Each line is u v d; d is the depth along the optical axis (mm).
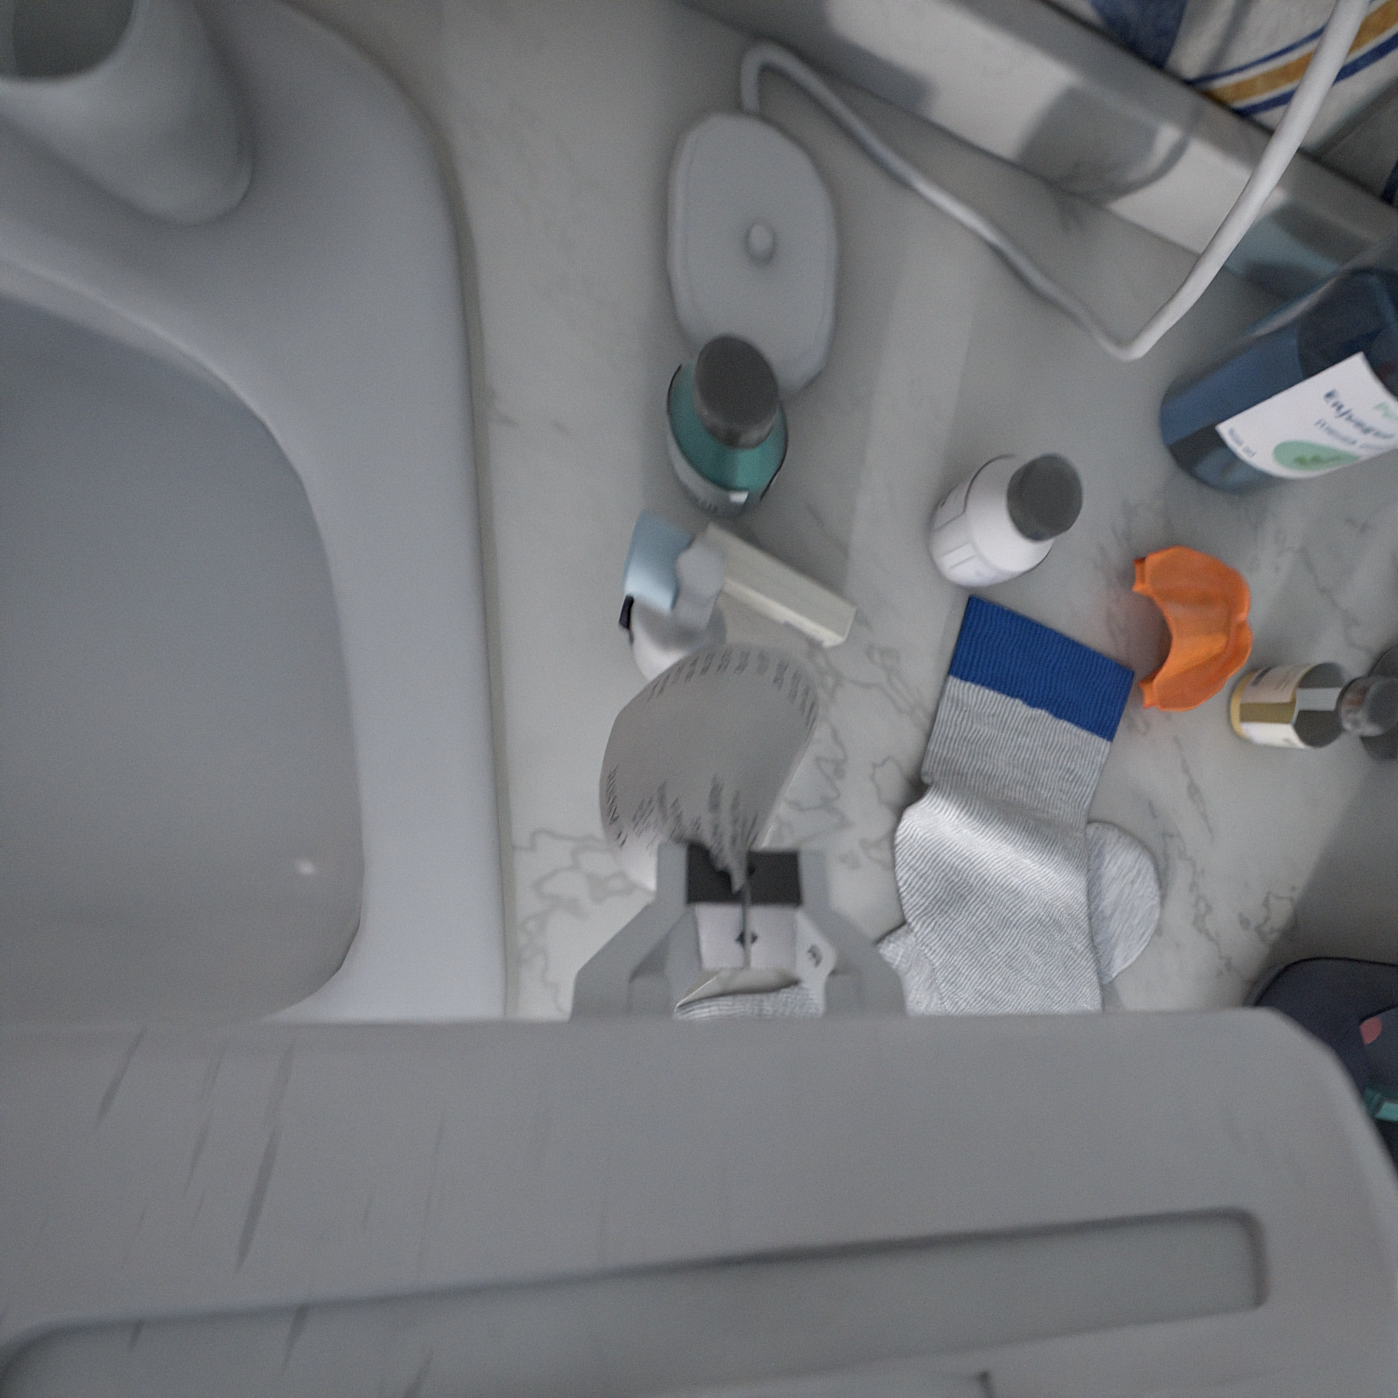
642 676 320
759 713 167
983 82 263
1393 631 429
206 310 237
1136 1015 138
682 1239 100
